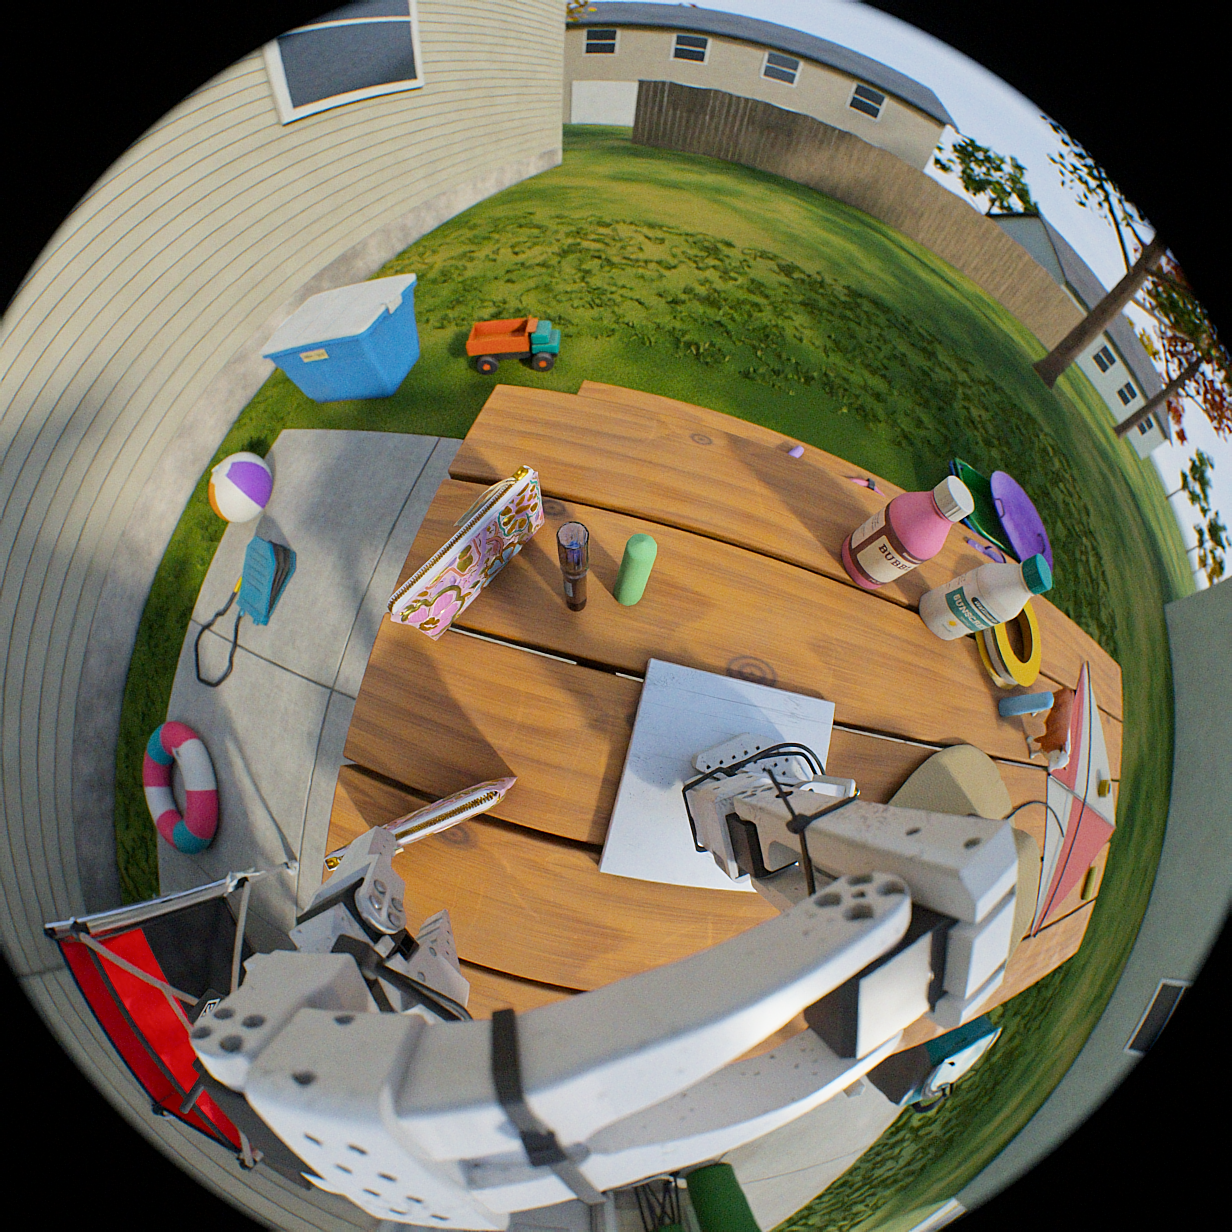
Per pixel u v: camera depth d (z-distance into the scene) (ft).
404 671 1.016
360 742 0.959
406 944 0.361
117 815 2.376
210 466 3.913
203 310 2.268
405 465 3.922
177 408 2.799
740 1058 0.749
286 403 4.218
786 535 1.184
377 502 3.792
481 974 0.816
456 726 0.990
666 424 1.266
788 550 1.171
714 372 4.545
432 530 1.121
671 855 0.907
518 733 0.997
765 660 1.080
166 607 3.329
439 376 4.307
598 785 0.977
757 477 1.234
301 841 2.902
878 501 1.261
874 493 1.269
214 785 2.760
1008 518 3.989
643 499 1.181
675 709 0.998
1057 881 0.866
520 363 4.399
